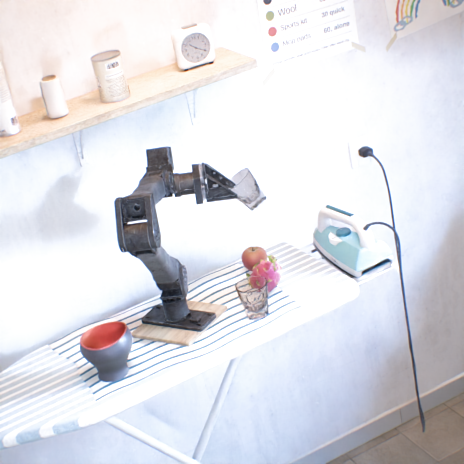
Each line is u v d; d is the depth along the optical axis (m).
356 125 3.236
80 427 2.492
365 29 3.153
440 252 3.533
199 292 2.888
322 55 3.109
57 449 3.090
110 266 2.998
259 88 3.049
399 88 3.269
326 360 3.447
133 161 2.937
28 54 2.719
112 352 2.522
